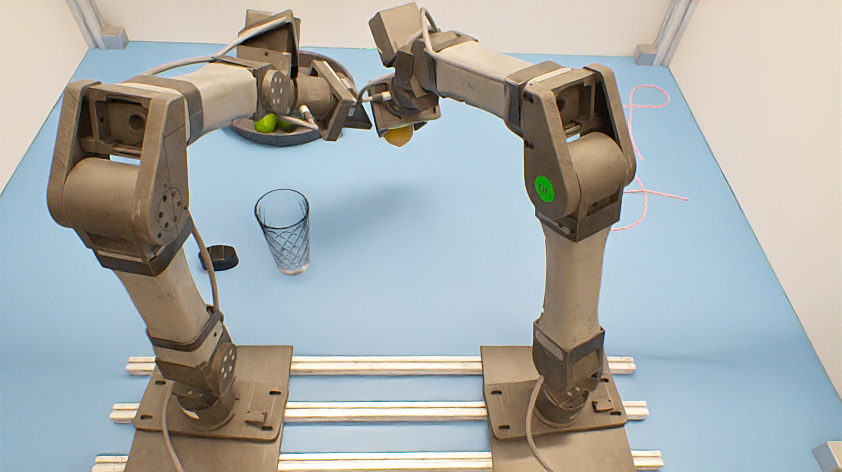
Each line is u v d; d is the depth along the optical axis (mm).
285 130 1104
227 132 1117
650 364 843
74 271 894
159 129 430
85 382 780
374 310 877
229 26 1274
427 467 713
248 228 967
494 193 1050
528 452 725
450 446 751
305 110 740
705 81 1184
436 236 978
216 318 614
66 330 828
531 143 513
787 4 943
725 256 983
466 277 926
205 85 528
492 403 754
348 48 1323
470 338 855
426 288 908
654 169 1115
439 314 879
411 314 876
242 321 853
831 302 842
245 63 619
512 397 761
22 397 763
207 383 636
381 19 705
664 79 1310
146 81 489
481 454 726
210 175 1041
